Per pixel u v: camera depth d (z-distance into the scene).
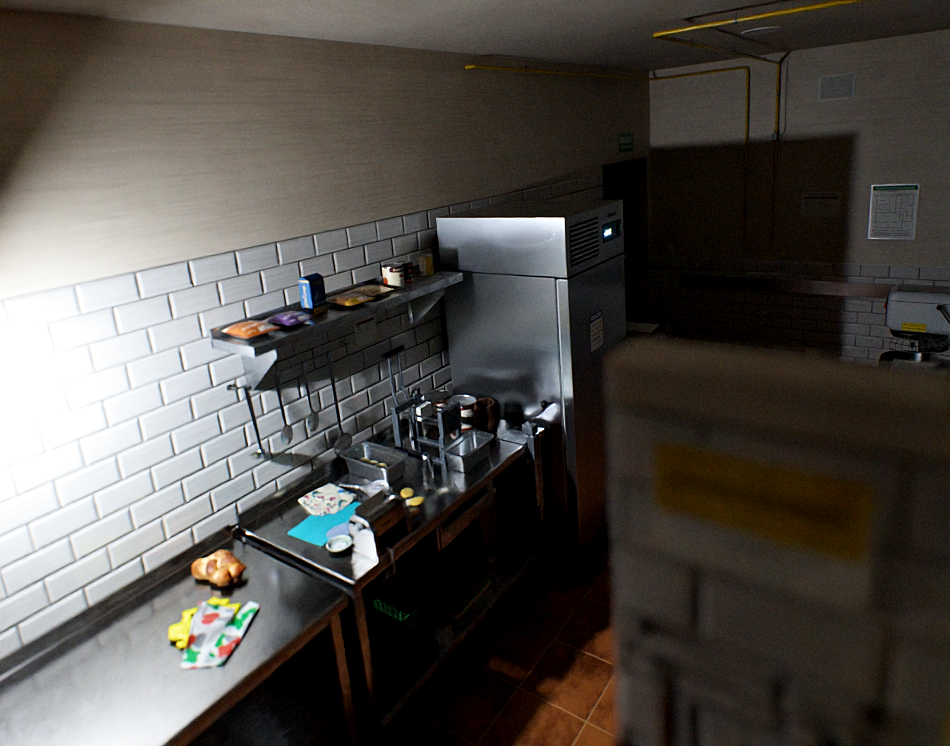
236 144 2.527
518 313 3.293
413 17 2.525
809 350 5.712
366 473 2.947
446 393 3.508
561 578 3.515
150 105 2.242
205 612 2.119
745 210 5.698
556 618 3.228
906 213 5.030
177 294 2.371
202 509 2.527
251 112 2.570
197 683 1.903
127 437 2.263
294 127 2.746
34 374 2.010
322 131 2.871
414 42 3.131
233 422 2.610
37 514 2.049
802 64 5.198
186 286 2.399
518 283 3.246
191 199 2.393
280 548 2.499
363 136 3.076
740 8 2.976
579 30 3.206
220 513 2.596
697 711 0.858
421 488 2.839
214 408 2.534
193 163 2.388
